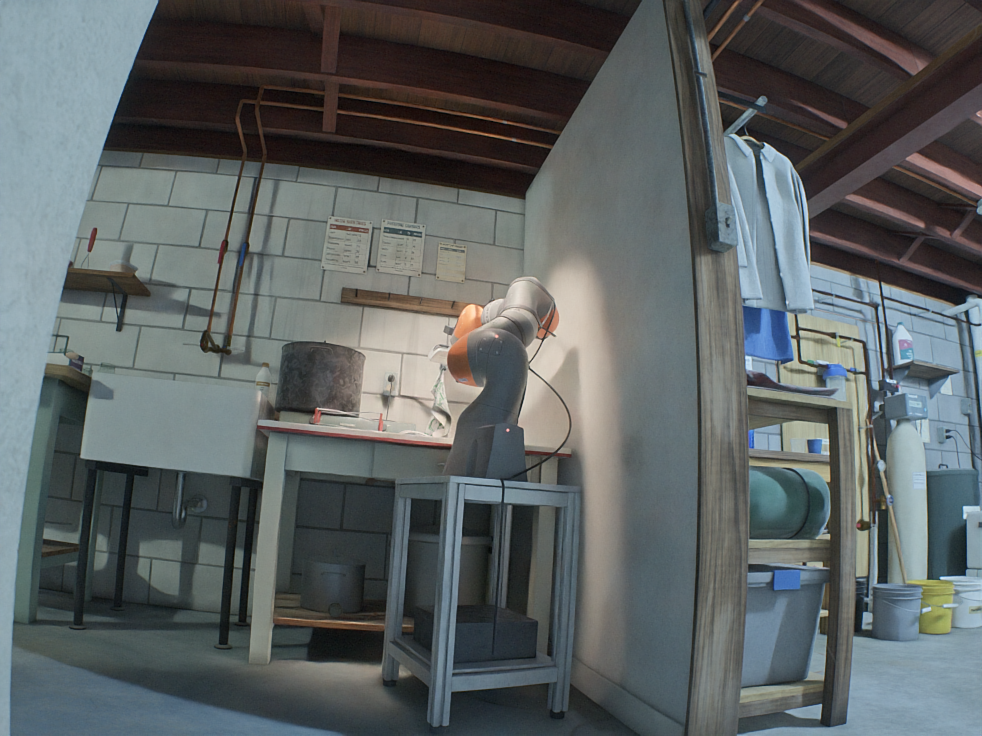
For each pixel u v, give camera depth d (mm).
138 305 2406
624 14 1921
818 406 1368
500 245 2799
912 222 2616
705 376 1210
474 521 2519
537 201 2649
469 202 2809
